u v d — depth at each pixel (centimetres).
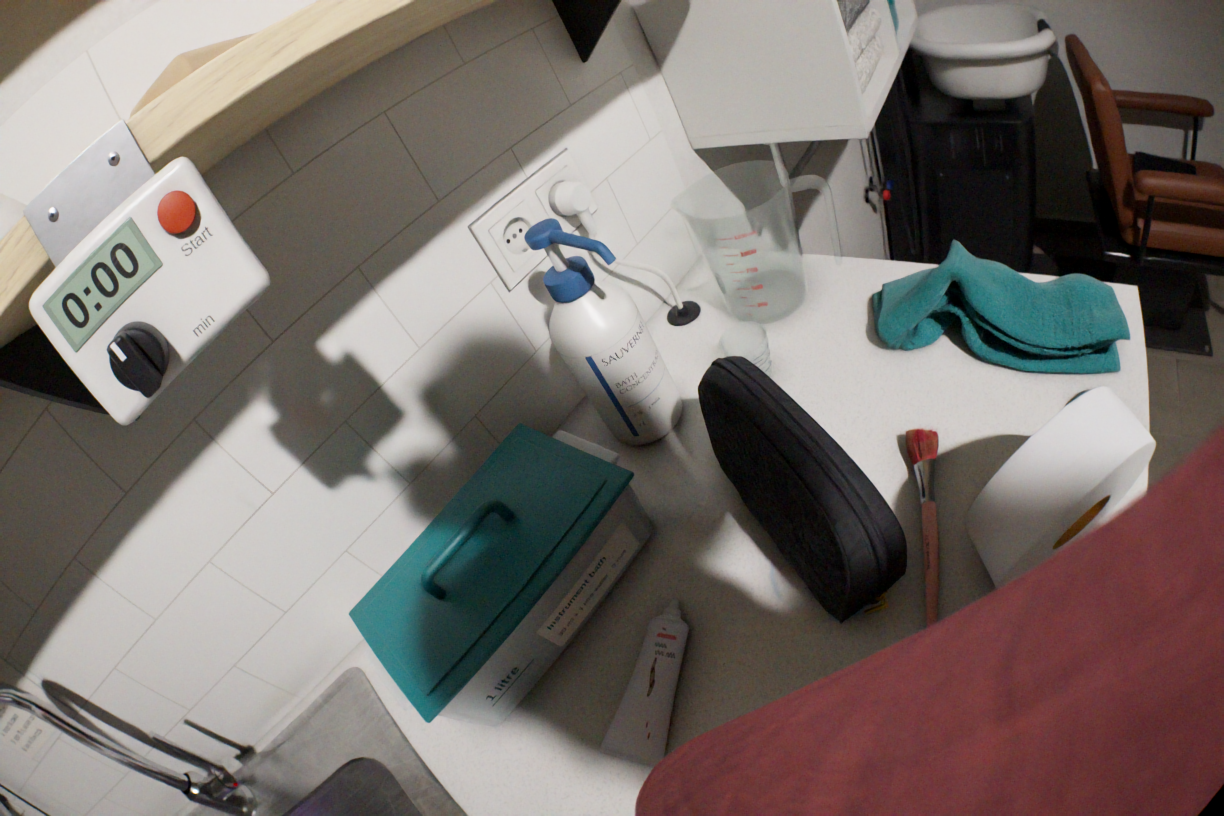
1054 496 17.0
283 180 36.1
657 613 35.4
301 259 37.9
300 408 38.6
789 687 25.8
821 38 48.4
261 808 23.6
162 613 27.9
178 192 14.0
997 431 32.4
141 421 28.7
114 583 25.0
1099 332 28.0
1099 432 16.6
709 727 25.6
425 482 47.5
